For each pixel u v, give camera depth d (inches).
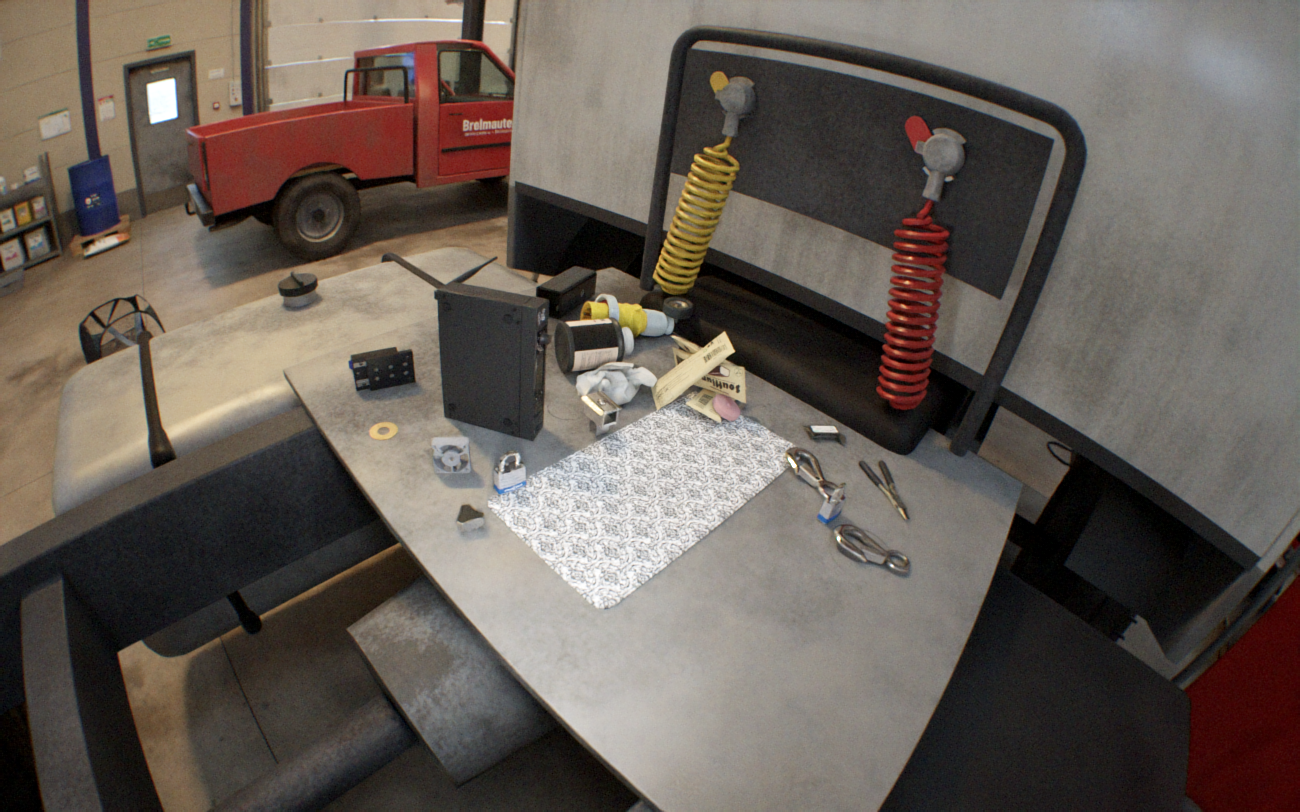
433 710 24.65
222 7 173.16
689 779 17.31
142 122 178.00
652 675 20.83
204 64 184.50
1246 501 22.59
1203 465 24.99
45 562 19.32
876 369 40.50
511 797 47.57
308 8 205.49
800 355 40.47
